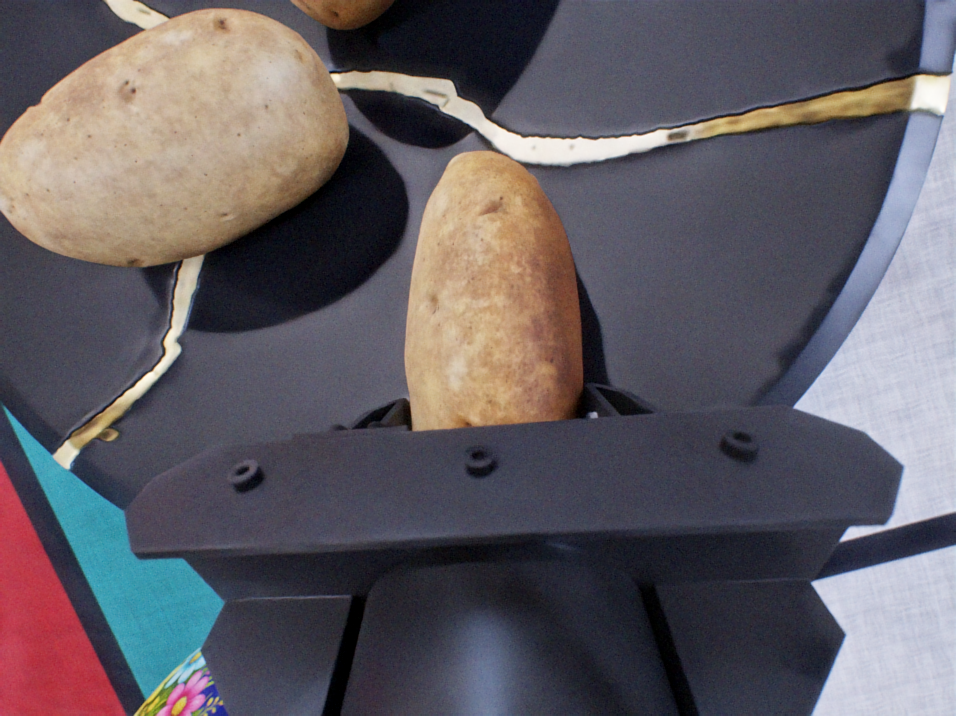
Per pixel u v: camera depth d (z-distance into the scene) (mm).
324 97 146
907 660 205
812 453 55
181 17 130
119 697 250
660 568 70
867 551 200
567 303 122
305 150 148
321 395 186
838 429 58
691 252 158
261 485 62
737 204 152
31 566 243
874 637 205
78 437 170
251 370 187
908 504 195
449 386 112
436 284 121
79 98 124
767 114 146
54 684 253
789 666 61
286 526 55
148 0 173
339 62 184
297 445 69
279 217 192
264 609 78
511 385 108
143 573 237
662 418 64
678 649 64
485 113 180
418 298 127
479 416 108
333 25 157
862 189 134
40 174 127
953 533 195
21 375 169
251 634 74
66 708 255
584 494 54
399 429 74
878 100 131
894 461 52
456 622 57
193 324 187
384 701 53
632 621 63
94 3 170
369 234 192
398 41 180
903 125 129
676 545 66
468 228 120
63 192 130
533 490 55
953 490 193
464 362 110
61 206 132
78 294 178
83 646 247
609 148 169
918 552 198
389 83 184
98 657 248
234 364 187
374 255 192
